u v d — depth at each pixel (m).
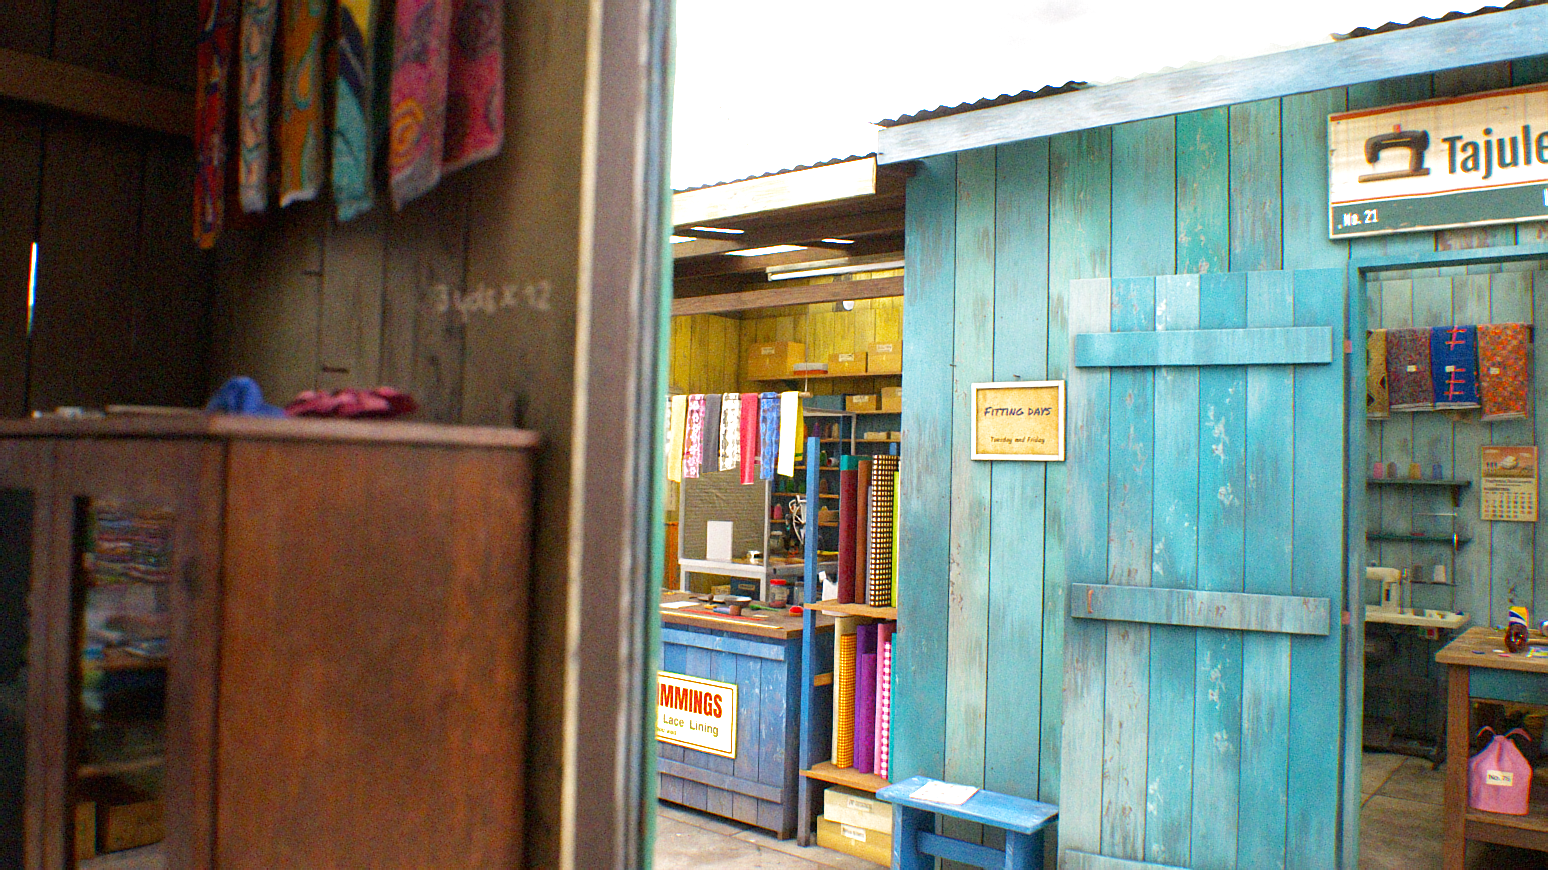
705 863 4.138
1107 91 3.332
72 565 1.179
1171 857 3.193
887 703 4.266
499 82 1.284
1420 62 2.791
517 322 1.317
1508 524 6.076
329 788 1.062
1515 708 5.860
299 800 1.038
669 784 4.785
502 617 1.224
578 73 1.271
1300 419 3.100
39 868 1.207
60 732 1.178
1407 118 3.010
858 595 4.406
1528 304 6.064
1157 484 3.269
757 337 8.304
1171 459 3.255
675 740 4.761
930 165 4.023
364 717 1.092
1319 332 3.070
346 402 1.264
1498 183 2.862
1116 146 3.579
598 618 1.269
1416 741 6.161
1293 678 3.073
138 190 1.733
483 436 1.192
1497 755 3.960
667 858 4.179
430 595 1.153
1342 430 3.049
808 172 4.014
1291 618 3.066
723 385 8.276
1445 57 2.754
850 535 4.431
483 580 1.205
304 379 1.625
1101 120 3.340
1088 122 3.366
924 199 4.032
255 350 1.727
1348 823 3.030
